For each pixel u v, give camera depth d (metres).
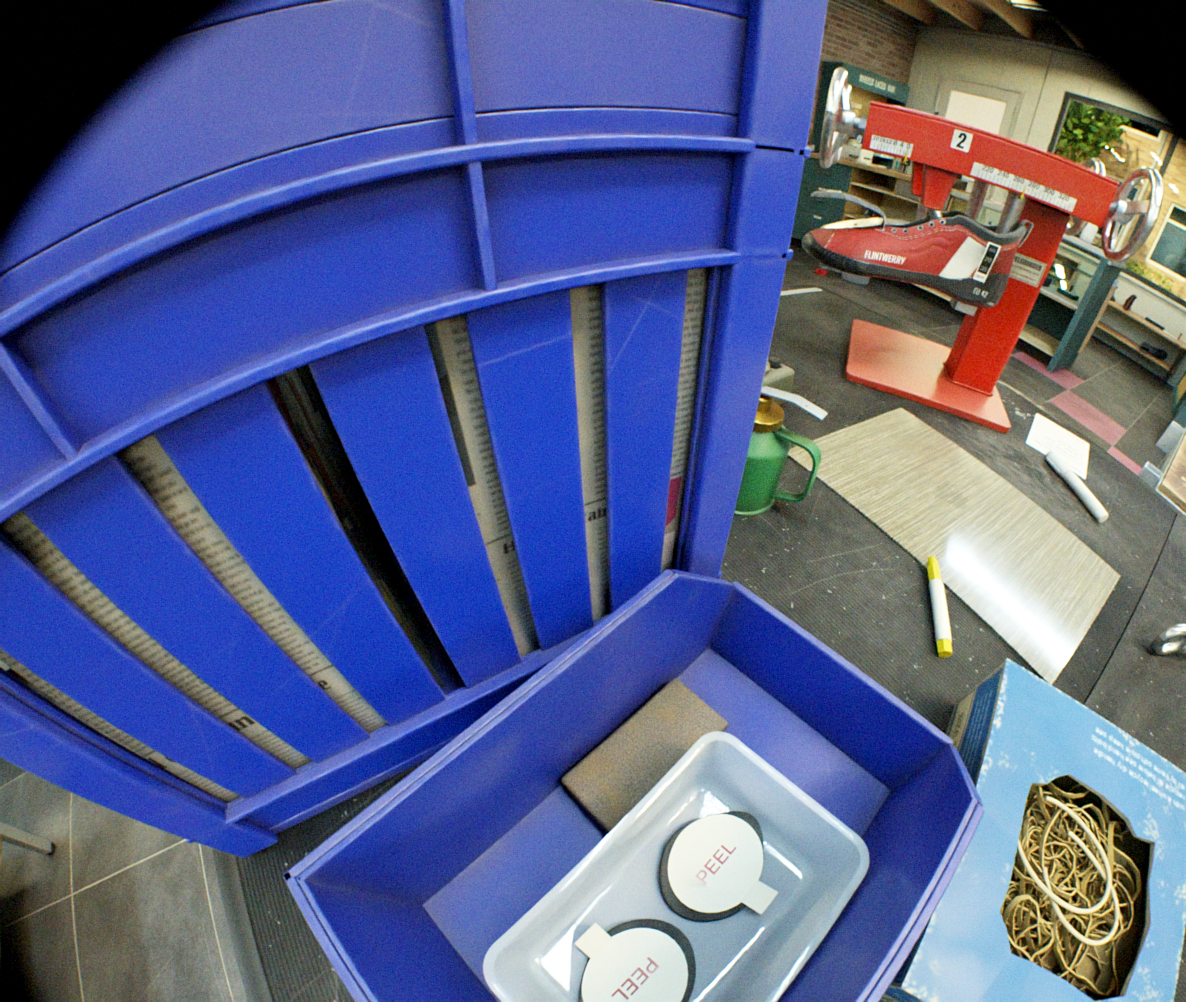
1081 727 0.249
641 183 0.131
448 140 0.096
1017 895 0.207
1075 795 0.231
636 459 0.226
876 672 0.359
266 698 0.195
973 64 2.964
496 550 0.234
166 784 0.186
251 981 0.214
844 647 0.373
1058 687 0.346
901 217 3.495
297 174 0.083
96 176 0.055
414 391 0.145
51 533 0.096
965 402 0.624
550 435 0.189
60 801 0.899
